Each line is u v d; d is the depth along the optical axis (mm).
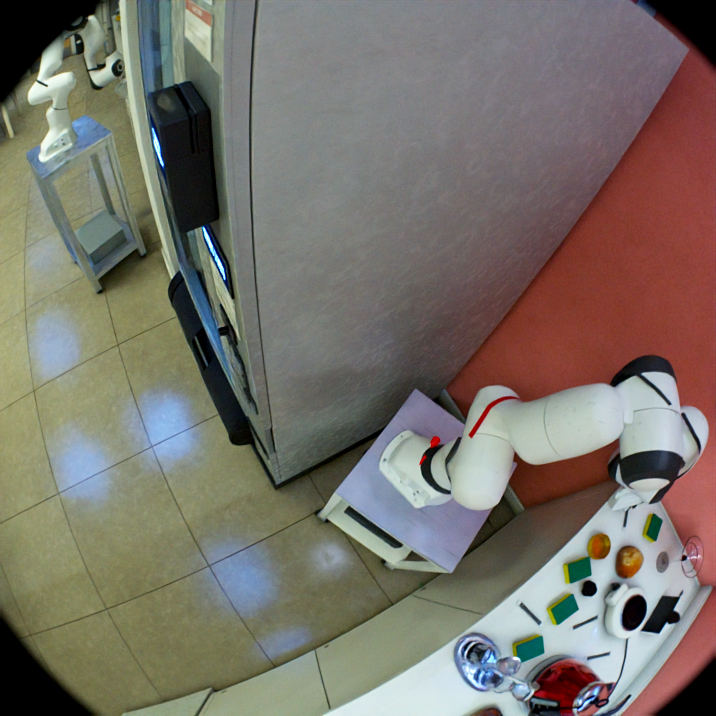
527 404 652
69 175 2328
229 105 239
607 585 880
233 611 1412
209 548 1519
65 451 1533
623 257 888
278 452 1145
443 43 274
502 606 828
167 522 1526
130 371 1793
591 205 903
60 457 1512
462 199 535
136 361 1823
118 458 1595
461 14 247
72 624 1154
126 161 2466
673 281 779
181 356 1886
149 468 1614
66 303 1870
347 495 1001
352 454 1838
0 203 2096
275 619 1433
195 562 1476
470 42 283
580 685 598
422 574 1636
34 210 2121
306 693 859
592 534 947
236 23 180
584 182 701
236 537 1568
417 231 549
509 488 1797
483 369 1644
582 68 372
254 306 487
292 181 347
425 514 1013
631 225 823
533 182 595
